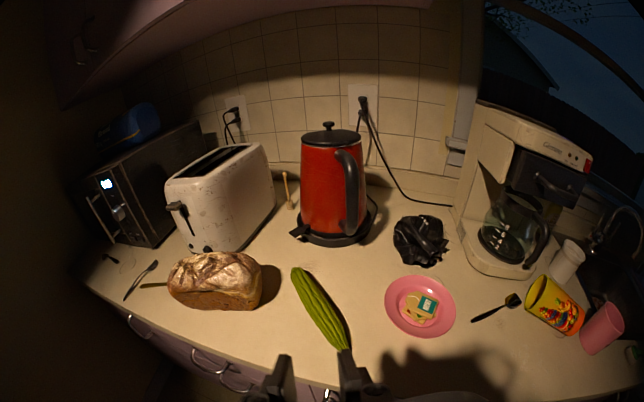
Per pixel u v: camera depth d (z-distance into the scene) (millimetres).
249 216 501
